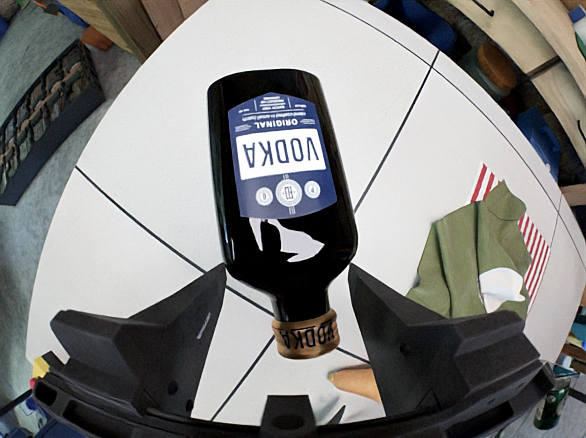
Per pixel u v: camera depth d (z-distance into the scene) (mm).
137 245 279
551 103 400
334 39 313
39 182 891
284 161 103
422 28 828
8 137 728
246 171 101
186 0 638
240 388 282
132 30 540
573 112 348
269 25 305
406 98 318
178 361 70
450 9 753
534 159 344
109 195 277
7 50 823
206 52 295
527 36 308
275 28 306
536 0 226
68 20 915
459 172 321
